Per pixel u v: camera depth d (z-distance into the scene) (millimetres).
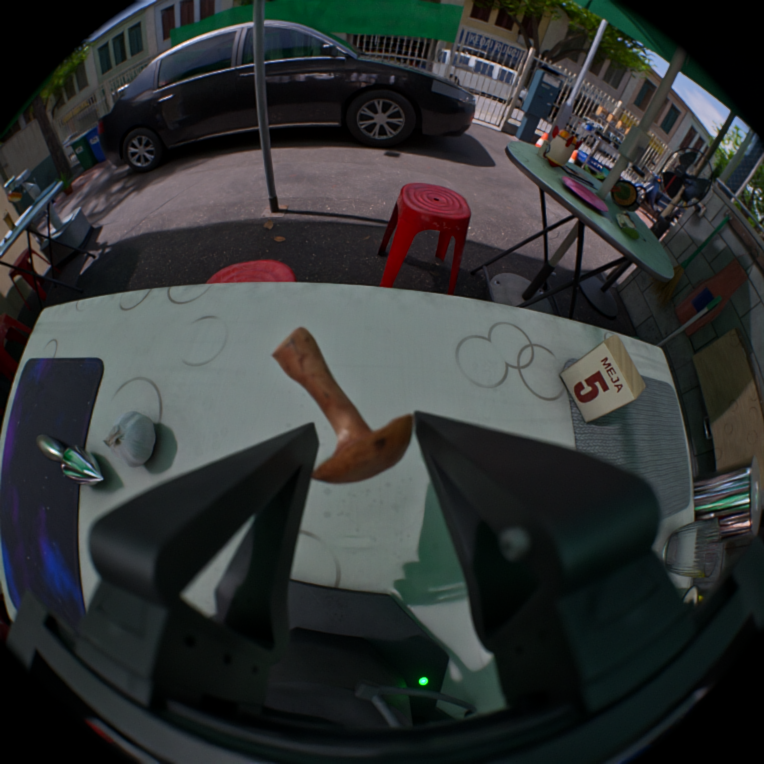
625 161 462
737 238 422
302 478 82
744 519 290
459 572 195
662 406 292
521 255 1526
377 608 170
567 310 1390
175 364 235
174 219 1372
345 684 94
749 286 434
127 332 241
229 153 1846
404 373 259
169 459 200
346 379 250
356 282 1248
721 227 506
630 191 595
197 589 160
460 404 254
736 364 579
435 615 178
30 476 142
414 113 1640
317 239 1347
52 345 215
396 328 277
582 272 1602
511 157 625
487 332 291
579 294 1481
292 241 1325
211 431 216
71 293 1063
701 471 810
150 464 195
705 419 839
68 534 138
